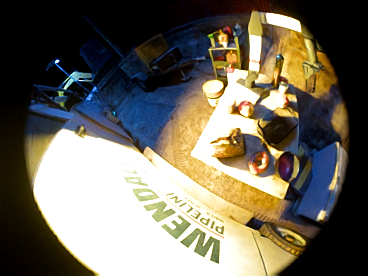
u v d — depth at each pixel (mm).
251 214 486
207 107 1553
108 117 1389
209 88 1214
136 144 1945
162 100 2182
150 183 486
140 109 2482
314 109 382
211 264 96
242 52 1198
